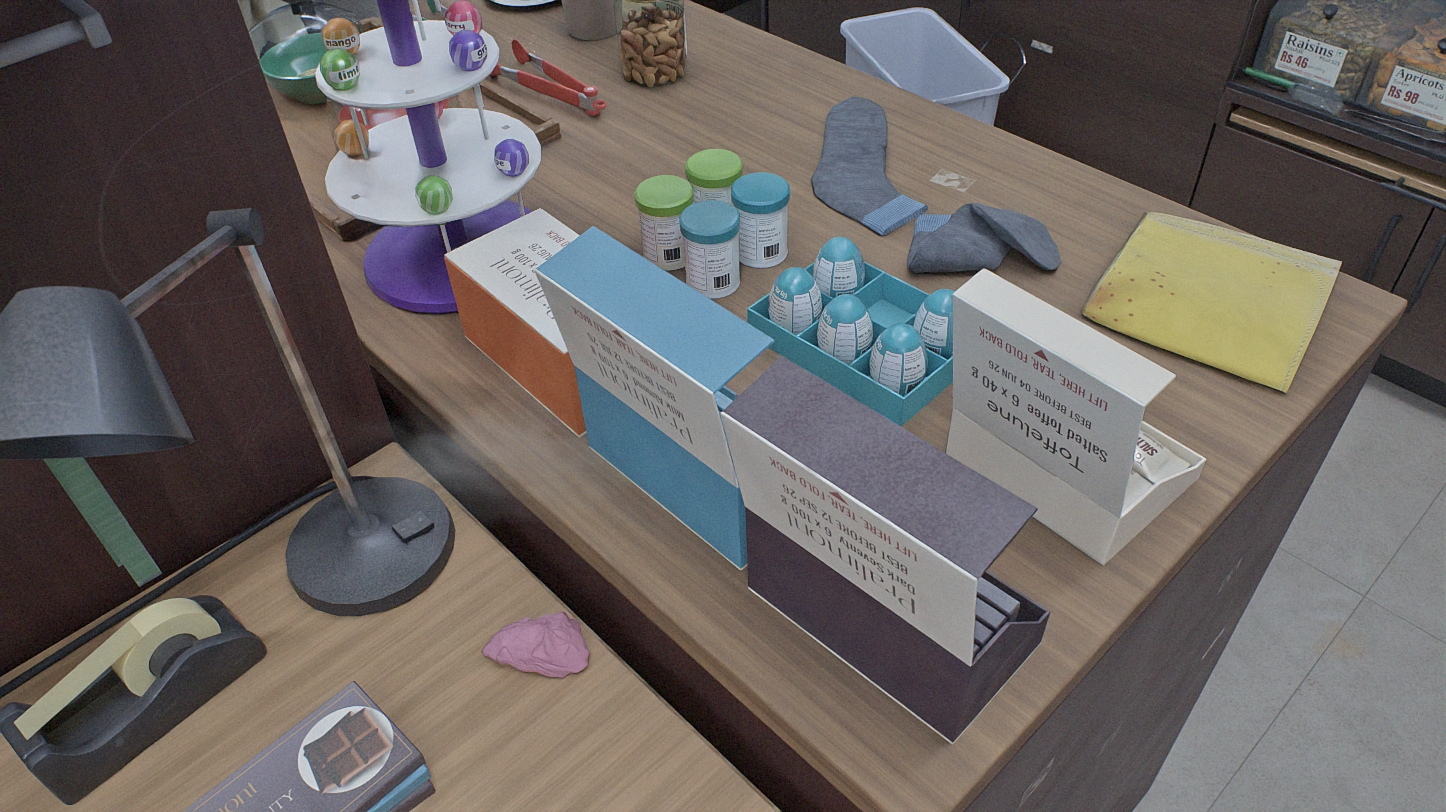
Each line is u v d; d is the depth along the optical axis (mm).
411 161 933
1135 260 936
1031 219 969
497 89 1202
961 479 532
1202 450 791
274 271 754
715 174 958
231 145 687
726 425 590
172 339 725
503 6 1411
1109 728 899
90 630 766
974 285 675
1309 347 868
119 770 693
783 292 860
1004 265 963
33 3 571
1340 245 1981
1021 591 707
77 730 691
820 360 850
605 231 1026
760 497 627
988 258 943
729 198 976
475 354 903
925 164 1090
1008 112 2388
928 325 837
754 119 1169
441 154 921
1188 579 797
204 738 708
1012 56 2304
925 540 514
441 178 862
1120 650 739
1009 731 635
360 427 881
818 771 649
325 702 685
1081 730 795
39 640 766
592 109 1183
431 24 913
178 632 704
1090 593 704
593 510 773
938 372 824
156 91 638
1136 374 609
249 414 798
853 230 1011
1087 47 2159
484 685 729
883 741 634
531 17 1383
